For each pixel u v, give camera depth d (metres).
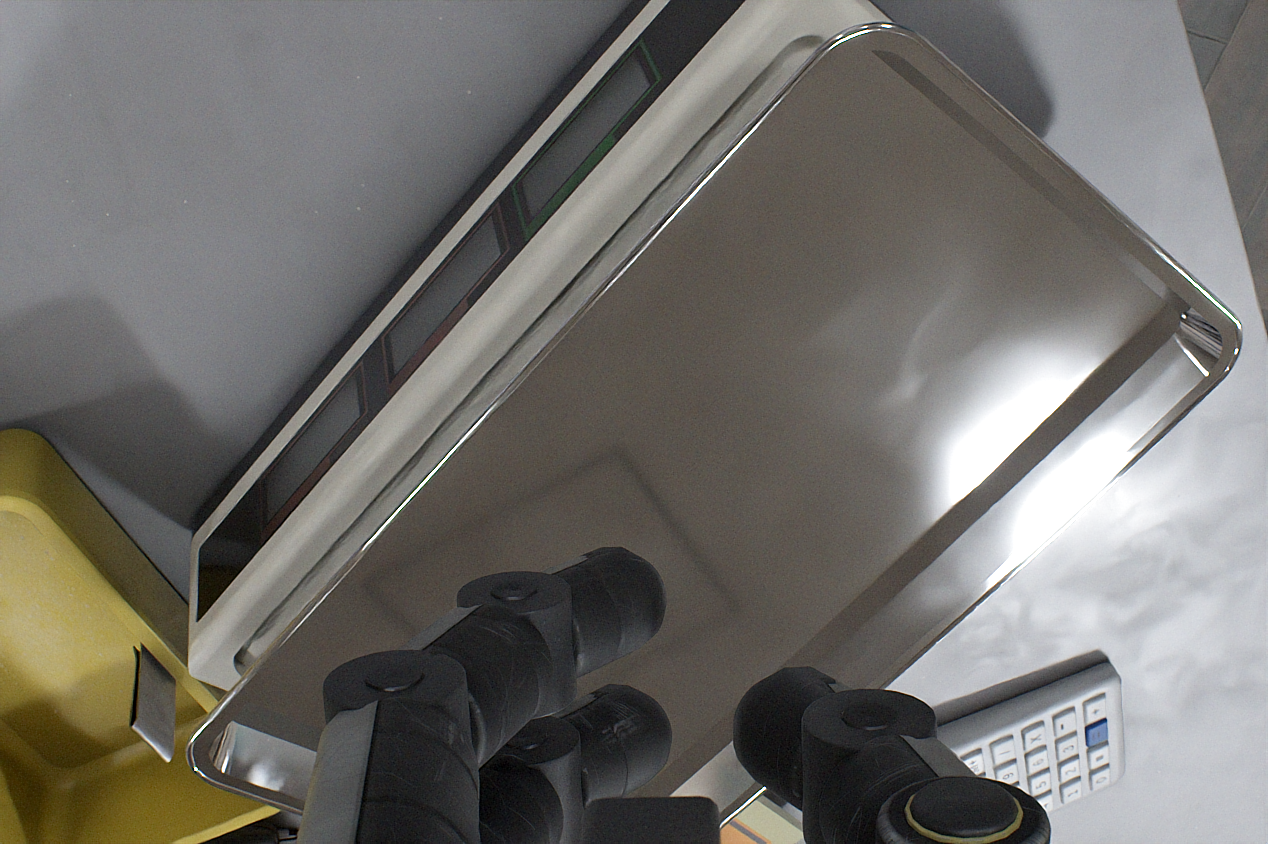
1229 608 0.724
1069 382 0.479
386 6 0.442
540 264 0.422
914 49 0.375
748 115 0.418
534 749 0.270
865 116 0.403
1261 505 0.684
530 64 0.465
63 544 0.454
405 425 0.439
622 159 0.413
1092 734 0.725
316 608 0.427
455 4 0.447
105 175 0.447
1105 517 0.657
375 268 0.490
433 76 0.458
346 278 0.489
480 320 0.429
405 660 0.238
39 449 0.477
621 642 0.280
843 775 0.260
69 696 0.554
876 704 0.280
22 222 0.447
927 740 0.266
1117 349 0.477
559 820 0.263
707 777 0.539
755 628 0.505
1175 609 0.711
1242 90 1.578
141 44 0.427
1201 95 0.540
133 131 0.441
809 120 0.399
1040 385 0.476
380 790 0.194
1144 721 0.760
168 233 0.463
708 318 0.427
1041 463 0.496
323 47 0.443
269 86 0.446
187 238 0.466
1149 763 0.786
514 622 0.257
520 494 0.445
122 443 0.502
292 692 0.467
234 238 0.470
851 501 0.483
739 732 0.292
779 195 0.410
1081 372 0.478
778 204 0.411
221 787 0.458
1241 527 0.689
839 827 0.254
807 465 0.469
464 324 0.435
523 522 0.452
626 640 0.280
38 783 0.569
